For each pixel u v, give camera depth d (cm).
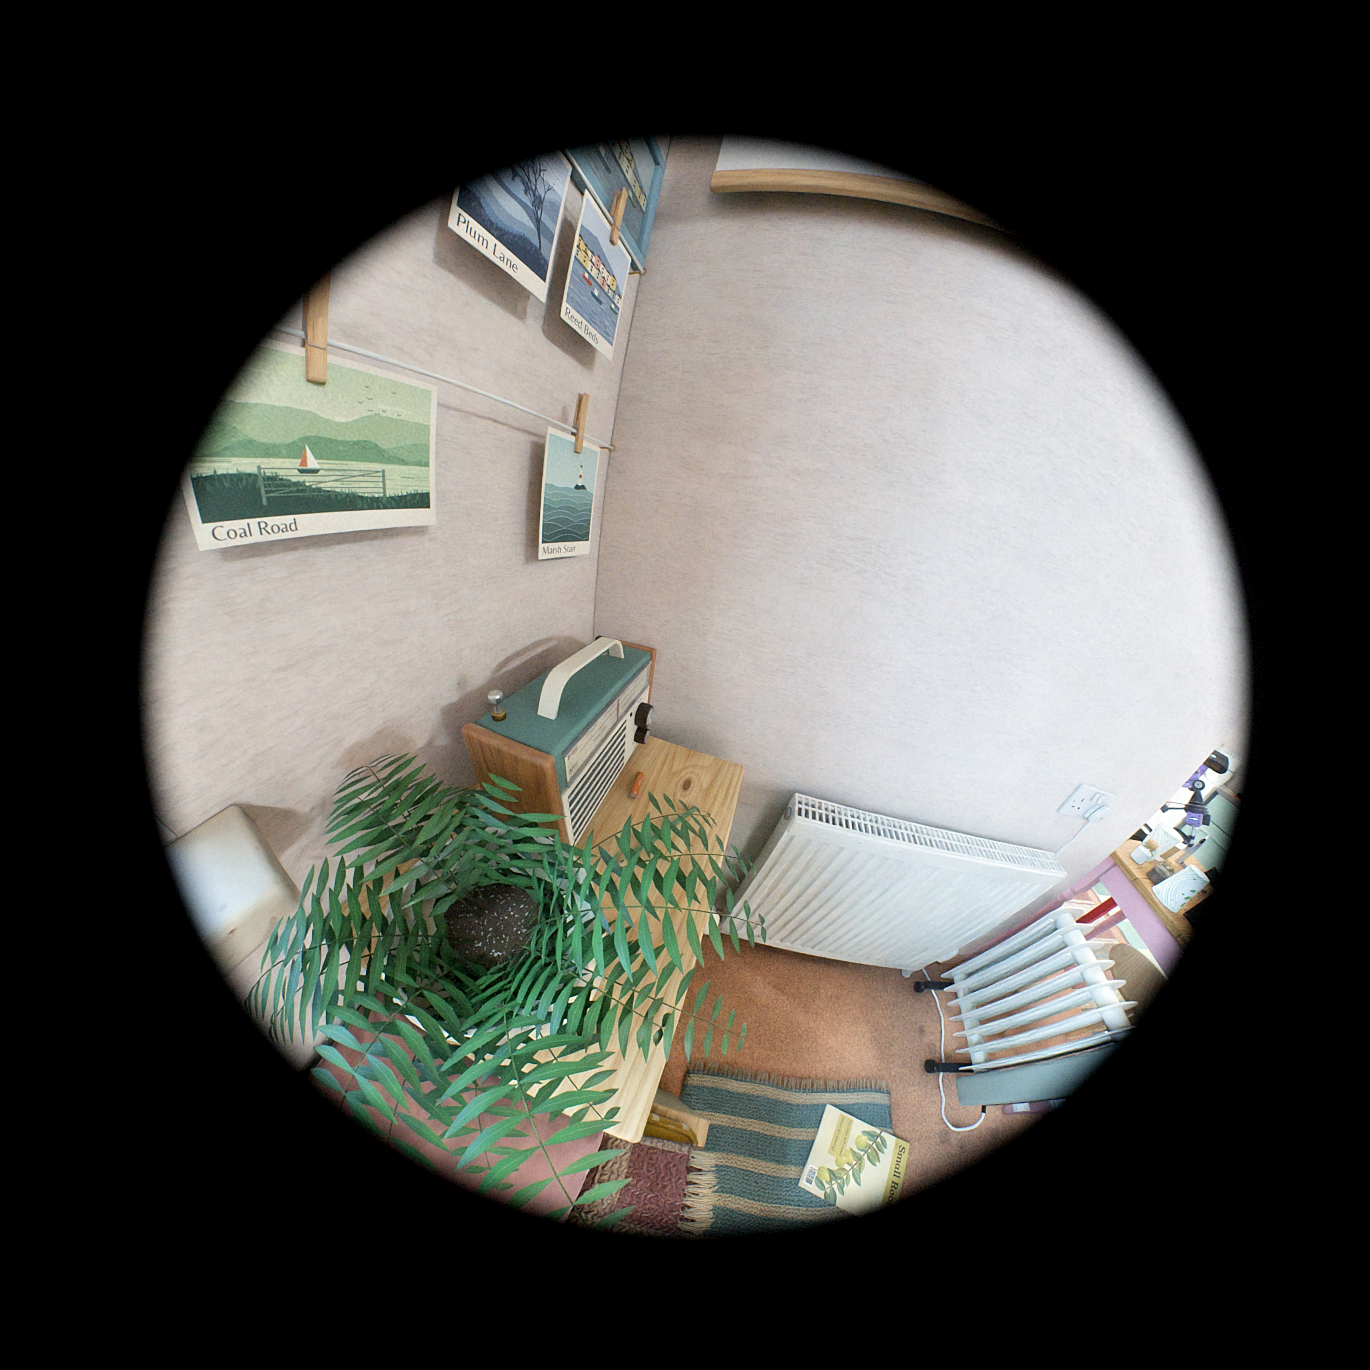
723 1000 70.7
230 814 9.3
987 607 36.8
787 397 32.9
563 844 18.2
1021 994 42.1
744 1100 46.3
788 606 46.4
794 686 51.8
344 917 9.4
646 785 42.6
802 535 41.2
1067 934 41.0
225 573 8.3
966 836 50.5
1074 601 31.1
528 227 11.5
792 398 32.8
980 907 50.6
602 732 32.4
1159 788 34.3
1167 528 20.5
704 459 39.8
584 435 31.1
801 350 29.3
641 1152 19.2
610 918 25.7
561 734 25.1
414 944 10.5
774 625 48.3
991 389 24.0
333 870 17.4
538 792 23.6
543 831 17.2
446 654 27.8
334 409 9.2
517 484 29.1
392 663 21.9
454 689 30.0
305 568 12.9
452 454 20.4
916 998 69.6
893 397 29.0
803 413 33.4
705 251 24.4
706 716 59.2
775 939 75.5
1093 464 22.5
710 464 40.0
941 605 39.2
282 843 13.2
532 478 30.8
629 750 44.0
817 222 19.2
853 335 26.4
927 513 34.5
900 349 25.6
